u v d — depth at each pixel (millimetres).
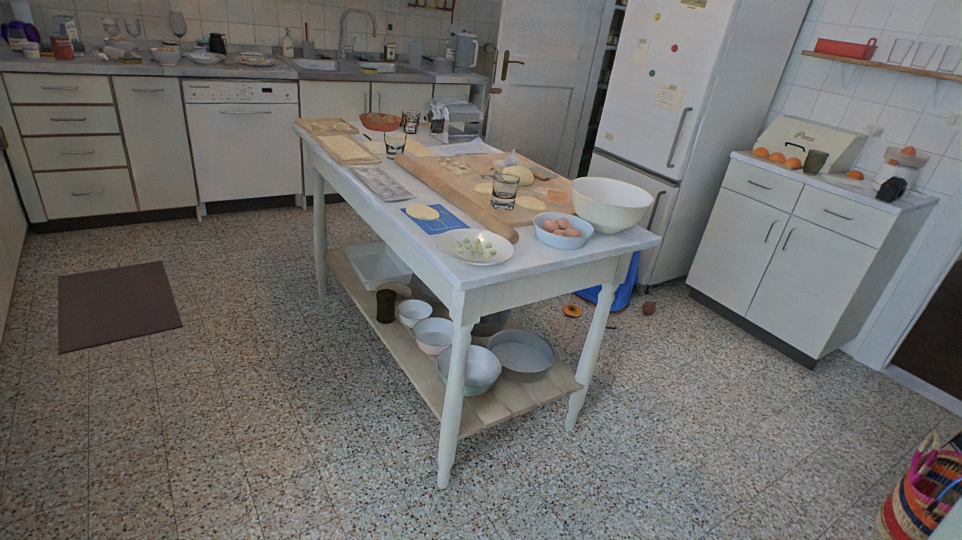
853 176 2353
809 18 2549
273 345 2148
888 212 2049
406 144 2049
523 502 1638
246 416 1799
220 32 3135
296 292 2516
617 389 2184
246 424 1768
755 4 2233
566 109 3869
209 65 2748
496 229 1369
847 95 2472
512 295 1356
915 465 1655
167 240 2796
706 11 2256
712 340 2618
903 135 2320
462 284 1163
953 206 2205
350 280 2226
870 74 2382
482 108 3757
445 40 3950
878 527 1723
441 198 1588
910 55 2250
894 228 2091
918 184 2306
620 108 2744
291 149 3120
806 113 2636
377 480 1640
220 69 2698
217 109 2798
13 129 2374
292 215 3274
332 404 1901
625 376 2269
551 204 1610
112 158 2638
